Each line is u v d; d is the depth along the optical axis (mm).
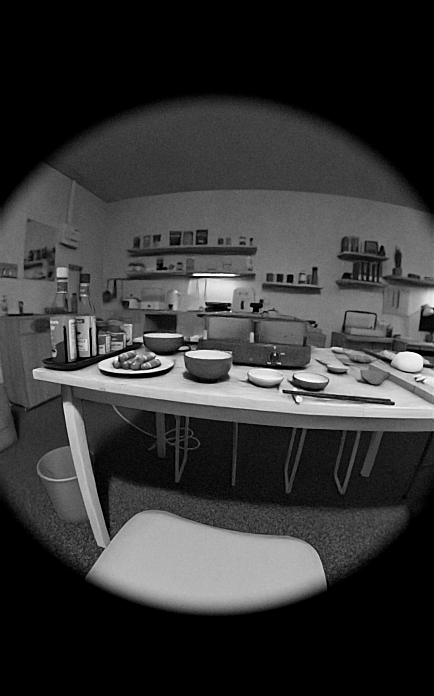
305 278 2626
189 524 441
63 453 917
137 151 1766
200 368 480
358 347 2622
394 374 564
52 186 1872
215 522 893
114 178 2225
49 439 1369
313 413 416
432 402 393
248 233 2641
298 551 364
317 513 925
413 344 1914
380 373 499
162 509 946
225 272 2579
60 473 901
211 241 2732
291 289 2679
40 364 1770
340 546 729
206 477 1196
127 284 3016
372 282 2295
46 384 1848
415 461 1222
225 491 1092
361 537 754
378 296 2498
